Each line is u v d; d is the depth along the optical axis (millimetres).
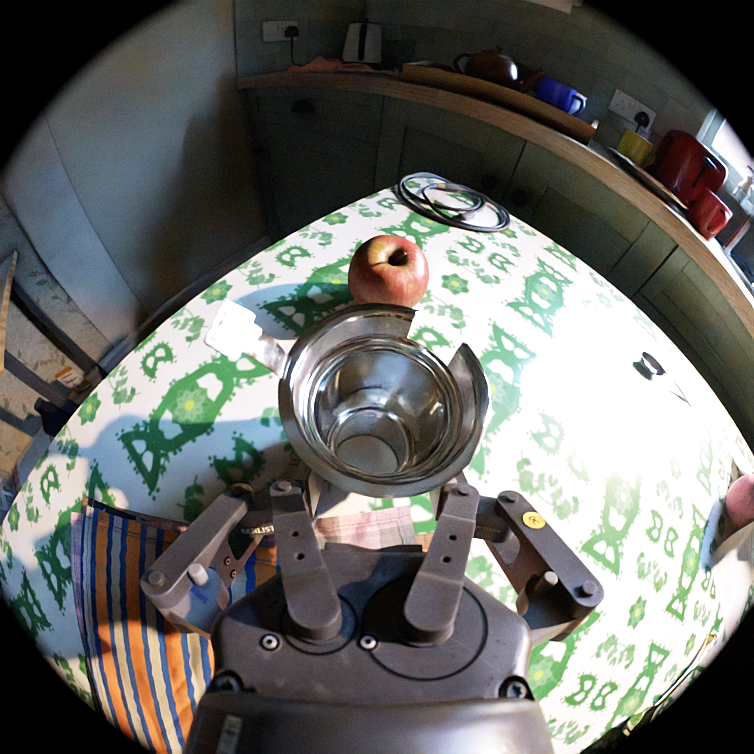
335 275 250
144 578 52
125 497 140
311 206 909
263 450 172
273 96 593
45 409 477
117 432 160
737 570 121
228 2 247
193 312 217
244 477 162
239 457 168
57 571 95
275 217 1080
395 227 297
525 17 319
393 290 183
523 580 77
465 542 74
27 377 292
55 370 628
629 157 363
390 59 699
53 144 232
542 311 261
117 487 142
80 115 244
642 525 164
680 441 207
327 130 613
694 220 282
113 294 731
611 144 521
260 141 775
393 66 724
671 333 405
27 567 82
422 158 549
